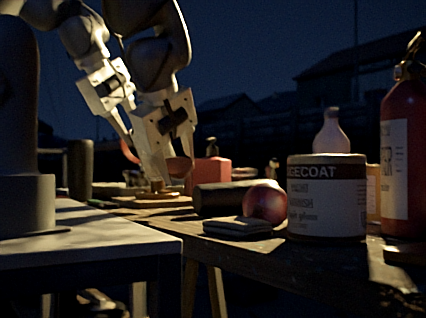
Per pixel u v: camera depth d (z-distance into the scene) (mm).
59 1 954
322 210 569
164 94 796
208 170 1077
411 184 613
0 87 524
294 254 518
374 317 397
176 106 849
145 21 731
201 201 897
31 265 428
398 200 622
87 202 1237
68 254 444
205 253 633
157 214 964
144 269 484
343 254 518
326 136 927
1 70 524
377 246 571
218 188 918
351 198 570
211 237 645
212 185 923
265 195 694
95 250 457
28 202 522
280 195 700
